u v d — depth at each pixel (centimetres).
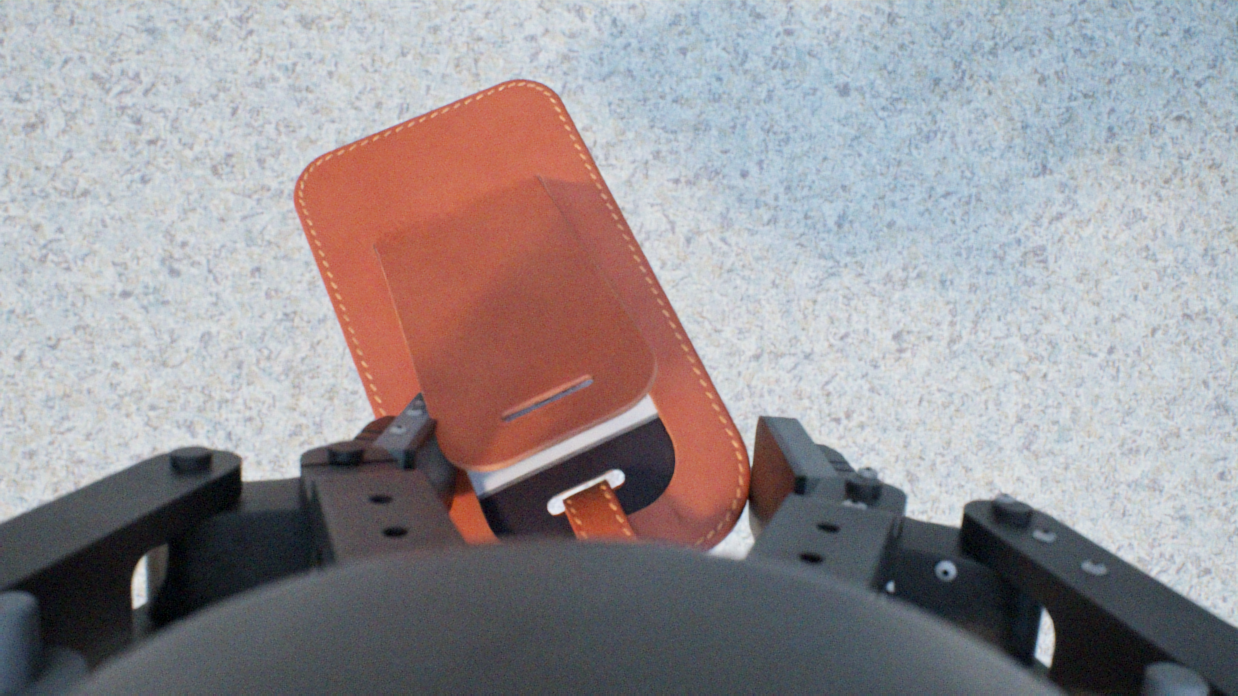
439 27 27.5
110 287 26.5
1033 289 30.0
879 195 29.3
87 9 26.3
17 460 26.3
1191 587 30.9
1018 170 29.9
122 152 26.5
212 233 26.8
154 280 26.7
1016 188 29.9
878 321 29.4
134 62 26.5
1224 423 30.9
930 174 29.5
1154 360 30.6
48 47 26.2
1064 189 30.1
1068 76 30.0
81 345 26.5
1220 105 30.7
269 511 11.6
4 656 7.8
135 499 10.4
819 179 29.0
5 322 26.2
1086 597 9.7
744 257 28.8
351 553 8.3
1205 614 9.4
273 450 27.2
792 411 29.1
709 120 28.6
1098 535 30.4
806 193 29.0
